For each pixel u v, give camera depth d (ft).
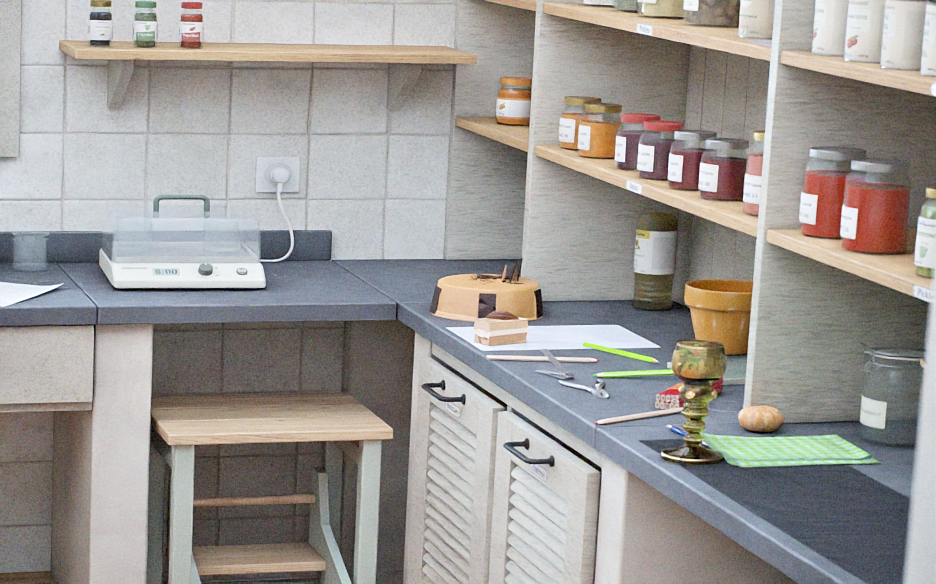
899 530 10.758
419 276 16.712
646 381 13.634
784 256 12.528
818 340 12.678
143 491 15.680
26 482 17.093
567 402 13.042
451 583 14.974
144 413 15.572
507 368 13.844
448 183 17.333
